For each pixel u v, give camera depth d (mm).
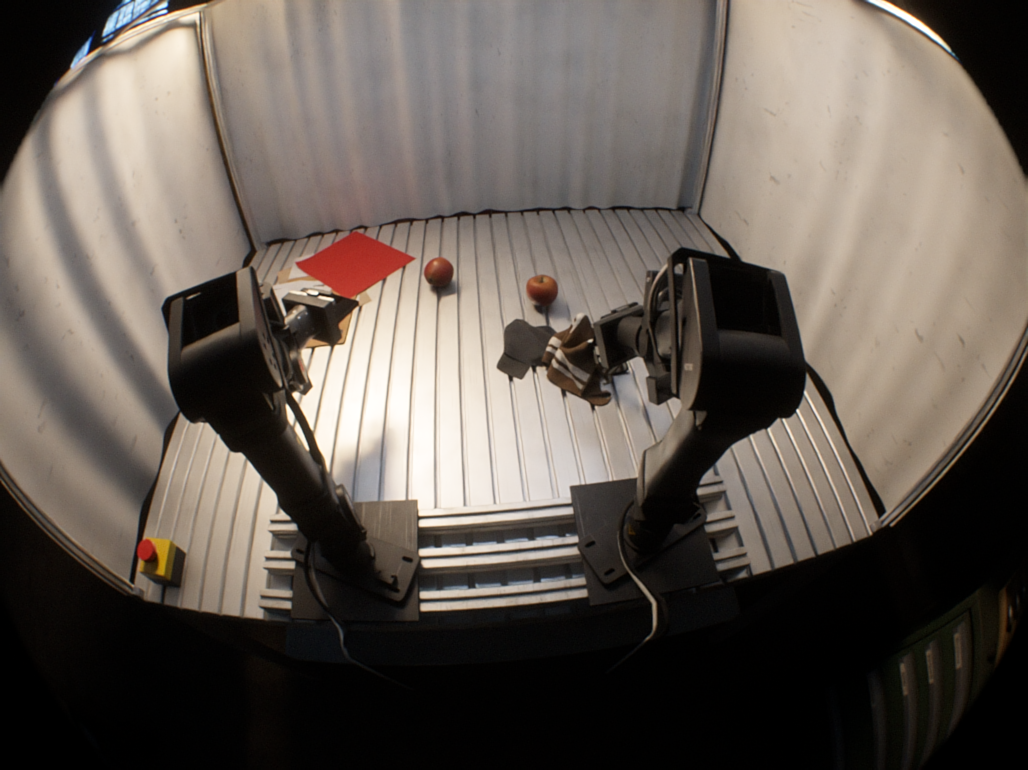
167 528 660
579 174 1237
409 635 1178
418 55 936
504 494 726
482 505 680
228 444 351
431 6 832
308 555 557
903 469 609
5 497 1485
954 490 1040
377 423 819
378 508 669
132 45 438
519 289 1080
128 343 671
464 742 1143
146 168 680
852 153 625
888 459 646
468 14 858
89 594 1287
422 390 868
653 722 1161
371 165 1149
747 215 1085
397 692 1249
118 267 632
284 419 375
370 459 769
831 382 839
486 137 1150
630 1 848
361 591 583
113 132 506
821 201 755
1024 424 718
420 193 1237
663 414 821
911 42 298
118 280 633
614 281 1079
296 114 994
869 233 635
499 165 1208
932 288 493
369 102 1013
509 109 1075
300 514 470
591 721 1182
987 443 870
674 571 595
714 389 306
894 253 587
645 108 1097
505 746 1135
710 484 695
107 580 503
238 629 1339
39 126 231
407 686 784
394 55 927
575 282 1076
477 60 969
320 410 856
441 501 718
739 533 663
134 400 699
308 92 957
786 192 872
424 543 671
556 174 1240
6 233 257
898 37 325
